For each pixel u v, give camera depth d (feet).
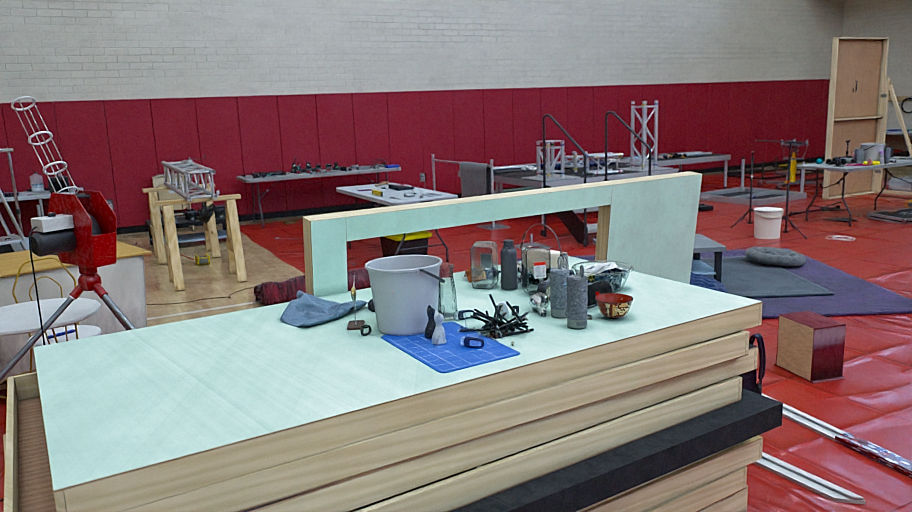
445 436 6.952
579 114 46.079
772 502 9.915
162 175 34.606
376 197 25.417
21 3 31.768
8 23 31.668
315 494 6.319
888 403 12.883
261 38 36.632
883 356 15.149
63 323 11.470
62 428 6.290
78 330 13.967
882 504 9.764
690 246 14.491
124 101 34.065
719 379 9.135
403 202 24.092
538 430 7.614
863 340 16.161
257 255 28.528
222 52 35.889
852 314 17.933
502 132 43.708
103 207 11.066
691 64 49.941
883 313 17.905
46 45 32.446
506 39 43.041
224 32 35.783
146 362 7.899
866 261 23.547
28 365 14.533
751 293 19.915
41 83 32.591
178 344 8.477
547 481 7.510
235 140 36.657
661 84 48.756
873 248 25.422
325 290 10.427
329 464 6.361
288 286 20.985
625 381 8.093
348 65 38.909
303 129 38.152
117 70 33.899
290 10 37.064
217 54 35.797
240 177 35.516
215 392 6.968
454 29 41.403
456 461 7.094
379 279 8.323
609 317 8.834
